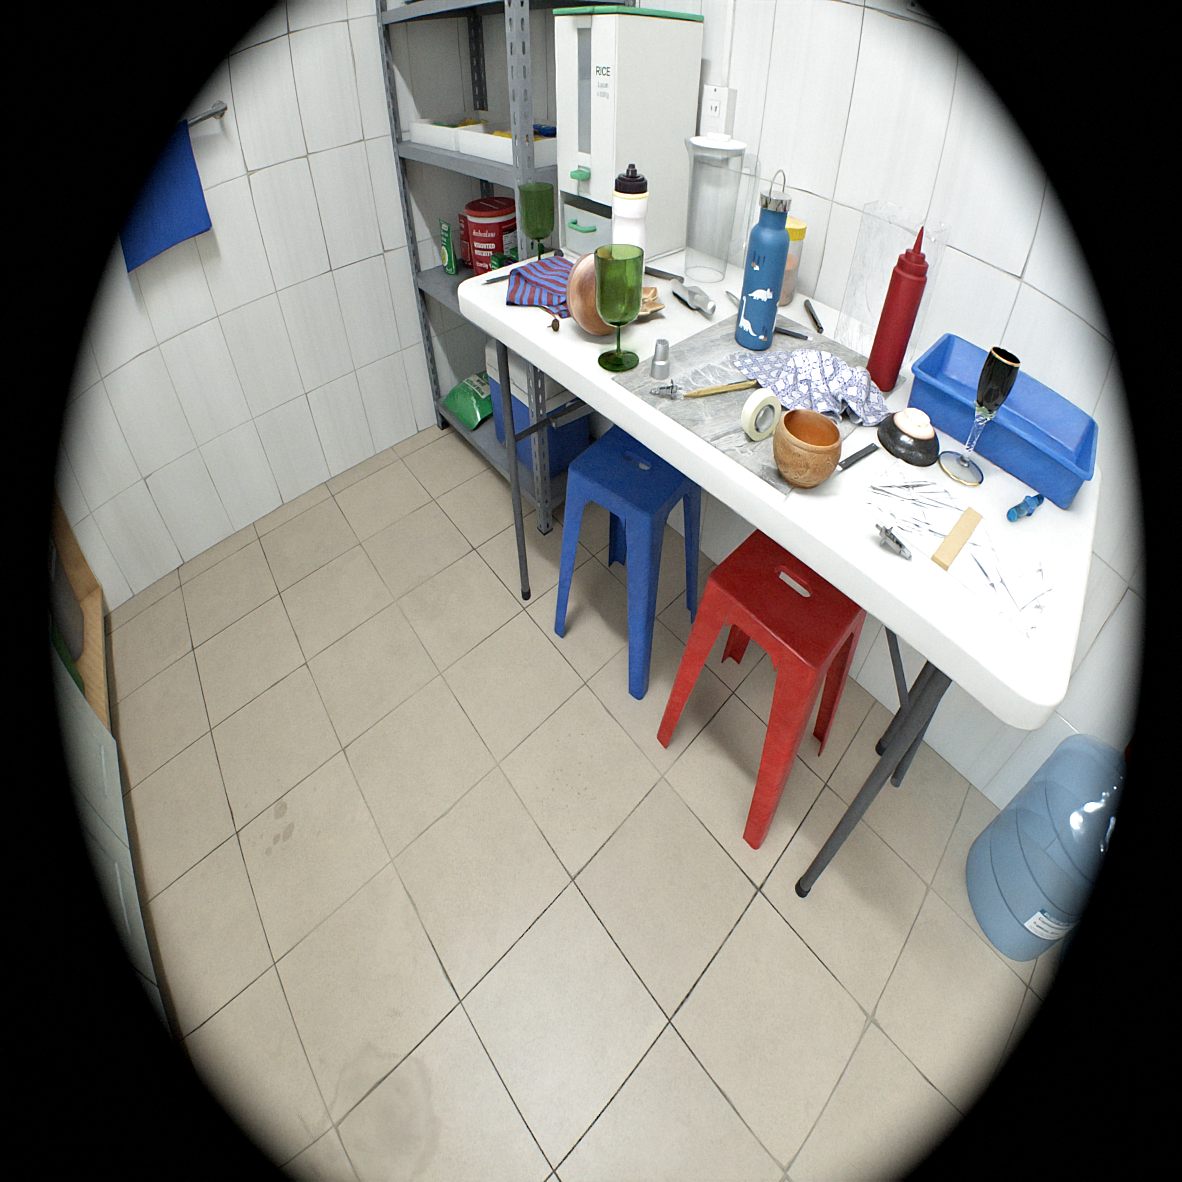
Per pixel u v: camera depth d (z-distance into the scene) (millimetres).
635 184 906
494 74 1561
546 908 1023
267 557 1644
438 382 2050
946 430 722
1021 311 762
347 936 971
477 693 1337
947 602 515
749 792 1179
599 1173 754
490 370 1714
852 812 819
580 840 1109
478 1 983
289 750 1219
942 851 1078
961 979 910
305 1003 888
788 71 908
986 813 1127
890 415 704
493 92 1601
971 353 803
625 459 1171
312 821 1113
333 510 1795
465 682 1357
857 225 934
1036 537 585
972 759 1152
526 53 979
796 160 974
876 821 1130
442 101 1588
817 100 891
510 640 1446
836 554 568
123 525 1416
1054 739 962
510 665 1393
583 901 1032
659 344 782
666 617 1506
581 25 884
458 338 2052
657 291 983
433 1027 883
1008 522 602
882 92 795
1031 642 481
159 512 1495
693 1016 904
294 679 1349
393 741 1246
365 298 1714
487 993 923
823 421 630
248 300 1445
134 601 1510
